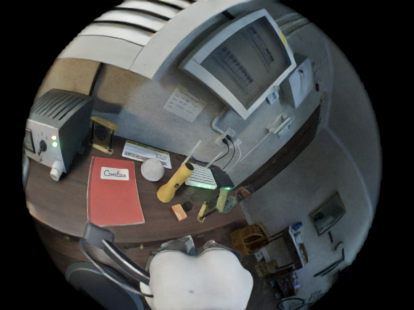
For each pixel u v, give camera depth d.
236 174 1.068
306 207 1.271
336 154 0.942
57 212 0.068
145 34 0.071
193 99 0.397
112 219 0.179
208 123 0.516
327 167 1.088
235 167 0.948
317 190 1.182
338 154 0.904
